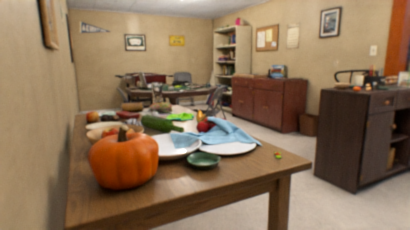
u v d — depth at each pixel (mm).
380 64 2920
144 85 3380
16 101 455
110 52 5405
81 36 5106
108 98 5550
